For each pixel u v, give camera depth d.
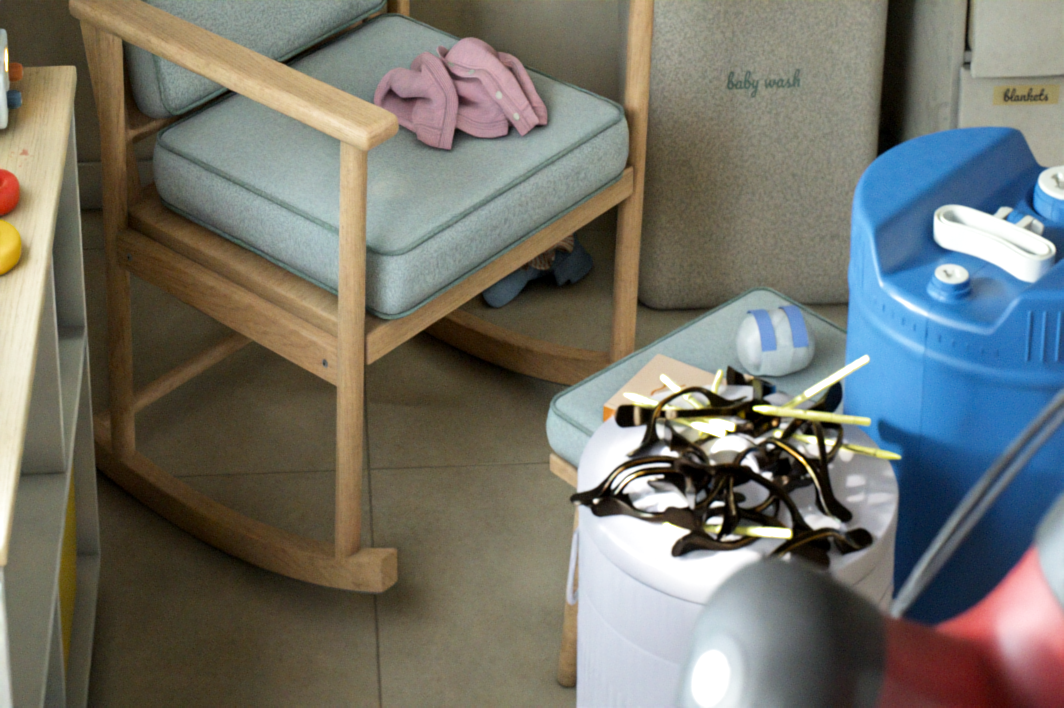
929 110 3.960
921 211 2.877
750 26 3.920
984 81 3.802
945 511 2.810
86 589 3.441
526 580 3.524
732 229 4.034
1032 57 3.730
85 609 3.406
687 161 3.996
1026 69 3.736
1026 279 2.788
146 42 3.406
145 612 3.499
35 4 4.323
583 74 4.359
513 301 4.127
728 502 2.531
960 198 2.921
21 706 2.761
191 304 3.512
